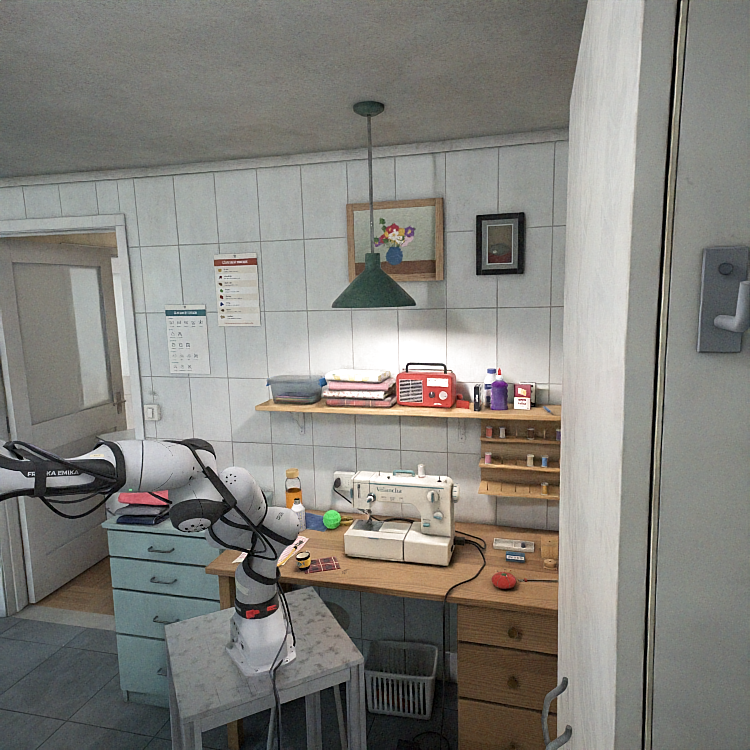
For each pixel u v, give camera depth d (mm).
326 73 1521
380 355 2453
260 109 1807
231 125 1973
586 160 691
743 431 345
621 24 411
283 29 1265
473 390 2370
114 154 2356
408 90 1666
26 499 3274
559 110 1904
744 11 315
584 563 623
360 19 1227
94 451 1140
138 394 2790
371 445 2526
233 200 2523
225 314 2613
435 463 2460
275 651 1537
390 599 2614
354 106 1779
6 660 2861
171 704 1741
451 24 1261
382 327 2431
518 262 2228
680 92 328
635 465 365
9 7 1163
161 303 2696
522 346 2291
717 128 326
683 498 360
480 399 2216
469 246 2287
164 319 2705
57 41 1314
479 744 1958
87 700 2558
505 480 2380
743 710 370
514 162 2197
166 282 2672
